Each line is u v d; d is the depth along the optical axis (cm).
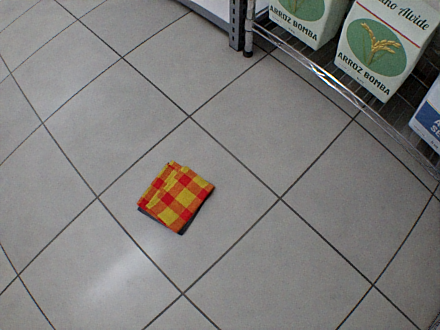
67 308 72.1
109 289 74.4
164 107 93.1
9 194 83.5
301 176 85.0
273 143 88.5
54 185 84.5
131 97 94.6
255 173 85.4
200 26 105.3
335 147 88.0
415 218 80.0
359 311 71.6
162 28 105.3
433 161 86.3
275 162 86.5
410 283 73.5
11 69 101.9
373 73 69.8
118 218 81.2
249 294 74.2
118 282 75.1
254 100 93.6
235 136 89.4
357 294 73.3
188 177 84.3
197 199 81.5
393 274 74.7
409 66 59.8
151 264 77.0
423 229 78.8
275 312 72.5
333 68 98.4
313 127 90.3
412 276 74.1
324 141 88.7
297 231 79.7
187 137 89.4
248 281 75.4
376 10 56.3
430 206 81.1
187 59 99.6
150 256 77.7
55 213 81.5
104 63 100.1
